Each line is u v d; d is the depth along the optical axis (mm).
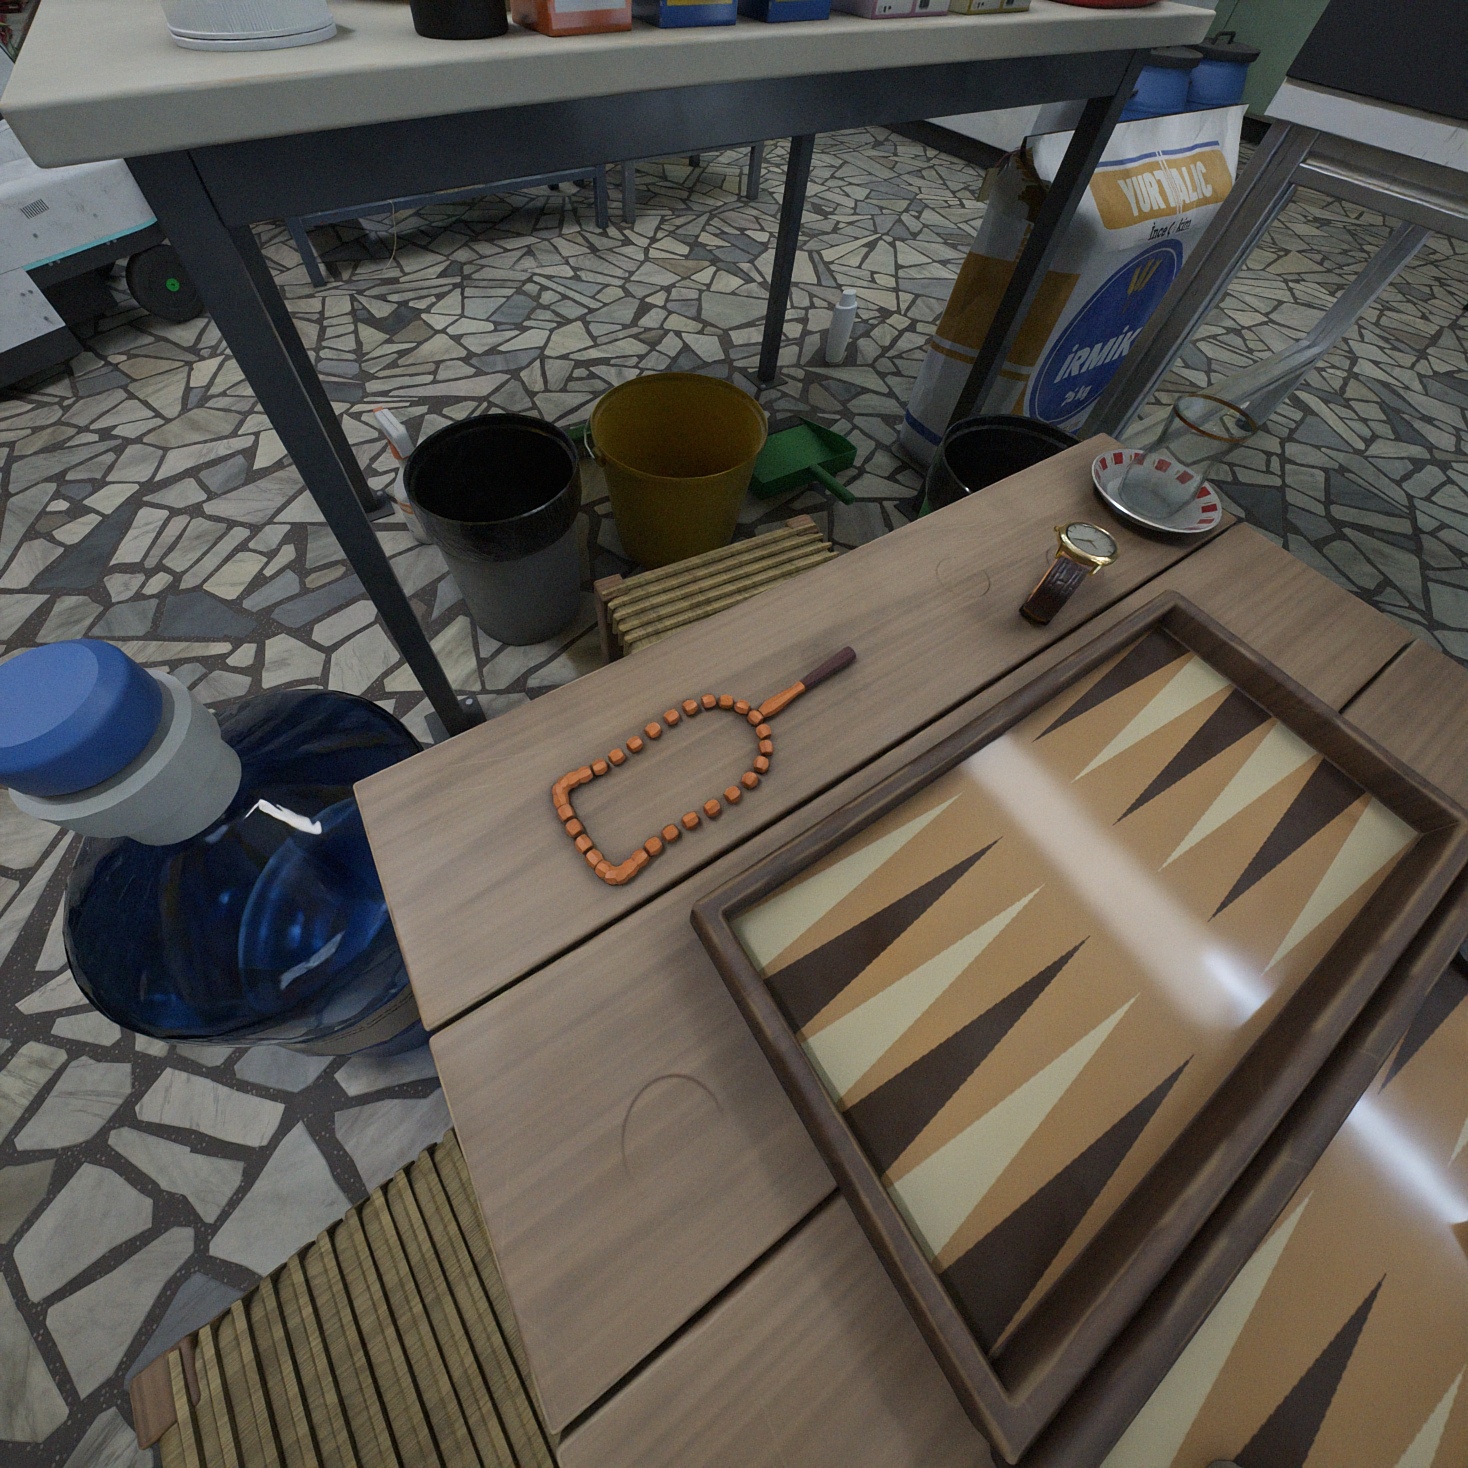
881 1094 260
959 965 292
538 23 390
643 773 355
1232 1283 225
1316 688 405
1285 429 1475
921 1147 249
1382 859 328
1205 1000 285
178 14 333
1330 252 2223
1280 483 1341
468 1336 348
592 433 948
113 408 1368
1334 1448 200
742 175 2442
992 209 972
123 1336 524
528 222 2075
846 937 299
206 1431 321
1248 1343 215
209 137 316
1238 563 477
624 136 455
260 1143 611
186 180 347
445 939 298
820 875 317
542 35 390
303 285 1752
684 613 687
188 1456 311
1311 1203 240
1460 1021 281
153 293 1518
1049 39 546
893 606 437
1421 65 524
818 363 1572
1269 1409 205
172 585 1058
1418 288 2055
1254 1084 251
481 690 952
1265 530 1243
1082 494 521
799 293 1810
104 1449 484
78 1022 667
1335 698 401
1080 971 292
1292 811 344
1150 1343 200
